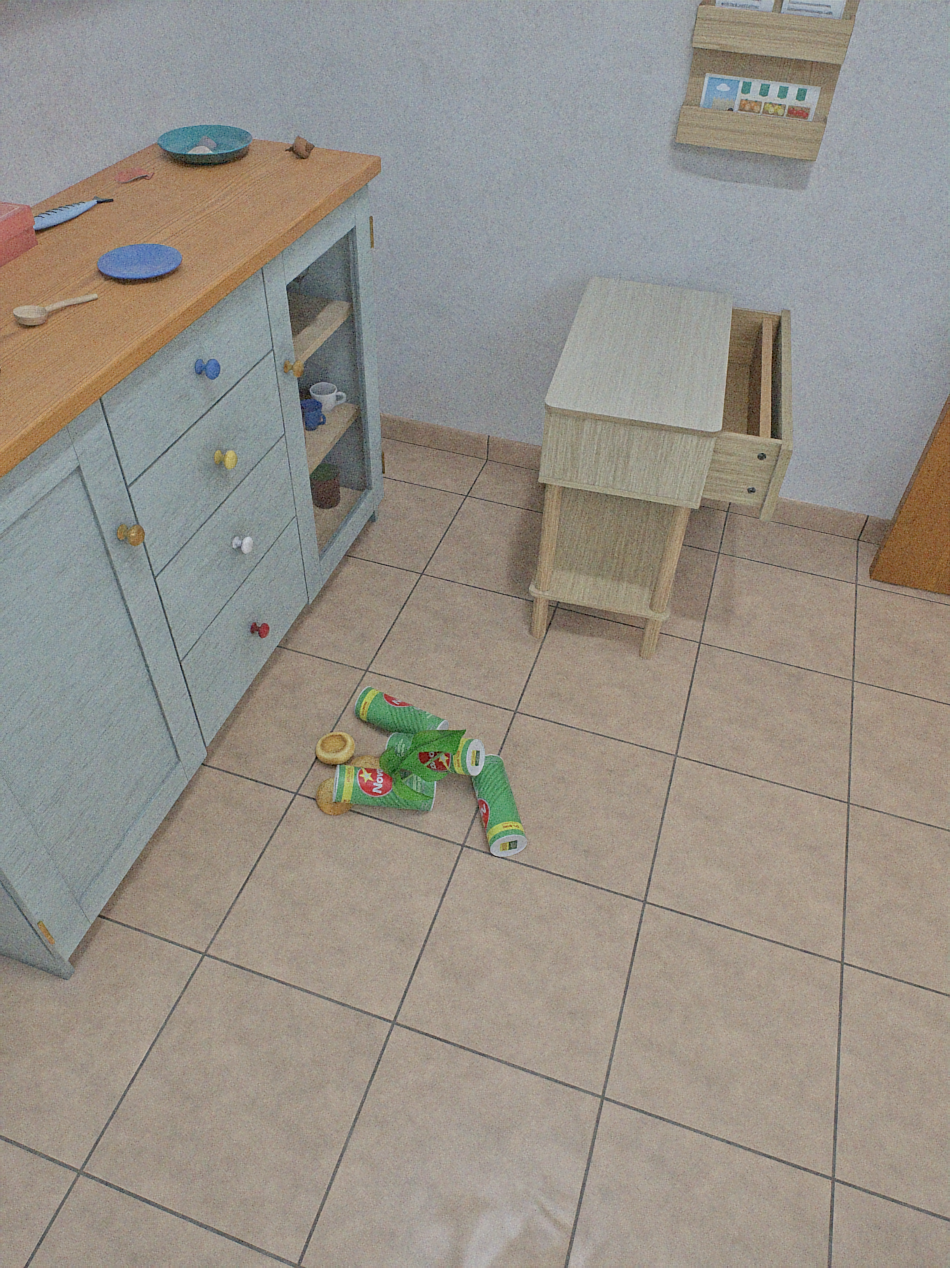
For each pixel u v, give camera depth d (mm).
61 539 1096
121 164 1564
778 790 1680
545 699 1825
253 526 1560
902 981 1422
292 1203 1181
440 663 1888
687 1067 1319
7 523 994
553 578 1878
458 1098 1280
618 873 1546
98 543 1168
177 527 1329
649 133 1769
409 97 1868
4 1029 1328
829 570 2142
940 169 1651
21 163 1398
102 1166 1204
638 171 1823
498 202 1958
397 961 1422
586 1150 1237
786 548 2197
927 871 1566
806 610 2039
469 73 1800
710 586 2088
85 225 1364
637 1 1627
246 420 1446
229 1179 1198
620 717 1797
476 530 2211
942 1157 1242
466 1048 1330
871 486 2128
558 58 1731
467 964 1422
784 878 1548
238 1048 1320
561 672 1879
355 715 1749
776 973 1426
